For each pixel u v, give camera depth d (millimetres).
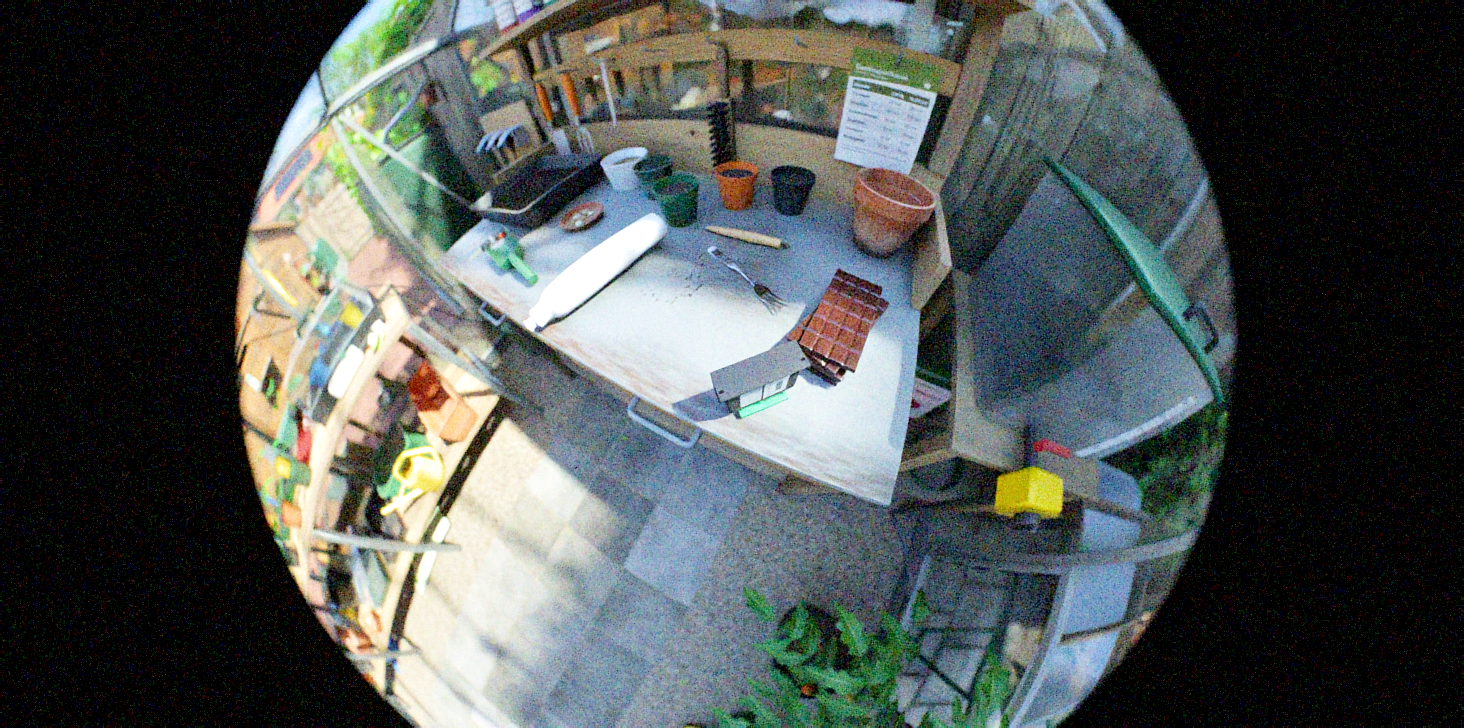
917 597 457
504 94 659
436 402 887
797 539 887
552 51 452
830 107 452
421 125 804
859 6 260
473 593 657
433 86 583
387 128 452
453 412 734
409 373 1281
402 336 818
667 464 1054
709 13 354
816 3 283
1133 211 194
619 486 1000
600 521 919
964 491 915
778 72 429
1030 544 462
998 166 363
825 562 832
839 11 282
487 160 1057
